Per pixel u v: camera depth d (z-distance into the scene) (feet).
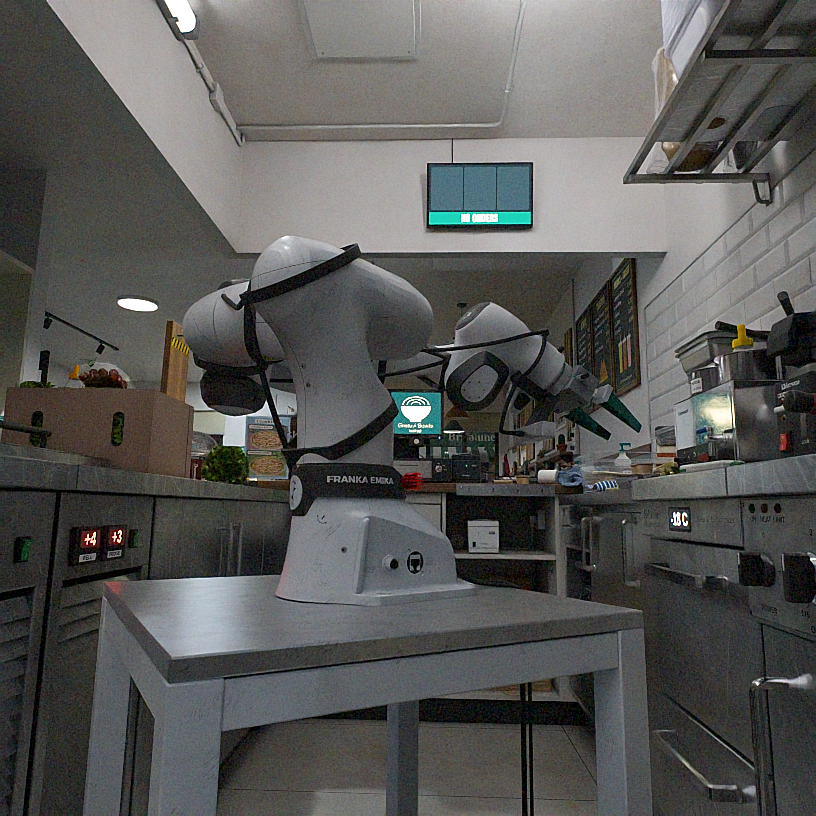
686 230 9.156
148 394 5.318
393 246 10.067
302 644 1.440
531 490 8.498
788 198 6.534
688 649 3.376
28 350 10.941
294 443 2.403
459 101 9.392
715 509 2.962
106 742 2.384
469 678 1.651
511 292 17.576
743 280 7.469
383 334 2.411
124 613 1.934
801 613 2.270
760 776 2.383
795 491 2.224
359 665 1.504
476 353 3.424
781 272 6.679
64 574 3.240
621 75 8.785
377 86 9.084
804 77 5.518
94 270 16.359
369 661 1.527
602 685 1.971
